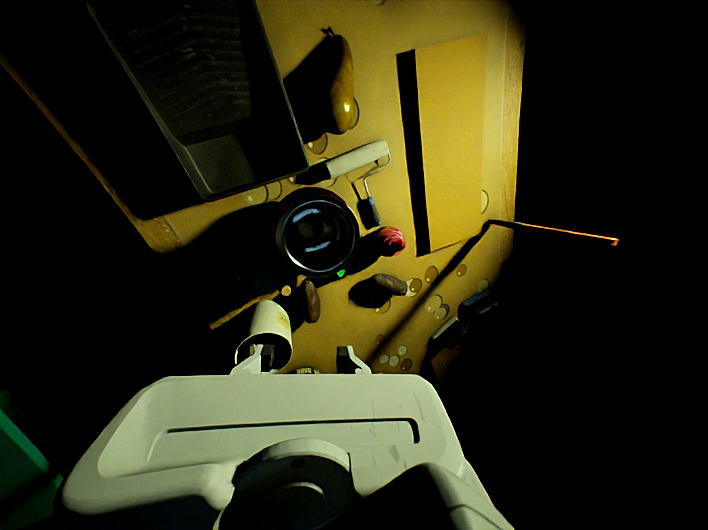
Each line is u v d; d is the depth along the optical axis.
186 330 1.305
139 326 1.225
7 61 0.277
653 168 1.139
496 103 0.465
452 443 0.137
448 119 0.429
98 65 0.293
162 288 1.182
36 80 0.286
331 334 0.541
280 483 0.111
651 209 1.338
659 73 1.040
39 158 0.919
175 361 1.349
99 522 0.091
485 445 1.783
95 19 0.259
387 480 0.115
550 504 1.526
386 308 0.565
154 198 0.352
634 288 1.460
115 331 1.200
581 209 1.590
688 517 1.868
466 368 0.716
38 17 0.272
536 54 1.369
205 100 0.315
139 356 1.279
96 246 1.046
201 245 0.392
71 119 0.302
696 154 1.032
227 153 0.358
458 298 0.629
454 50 0.392
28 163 0.916
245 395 0.148
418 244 0.527
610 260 1.463
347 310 0.531
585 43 1.289
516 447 1.731
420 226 0.512
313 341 0.532
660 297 1.366
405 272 0.544
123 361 1.263
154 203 0.354
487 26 0.412
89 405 1.292
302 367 0.541
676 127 1.049
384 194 0.460
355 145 0.411
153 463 0.110
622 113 1.160
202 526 0.100
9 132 0.880
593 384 2.514
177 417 0.131
